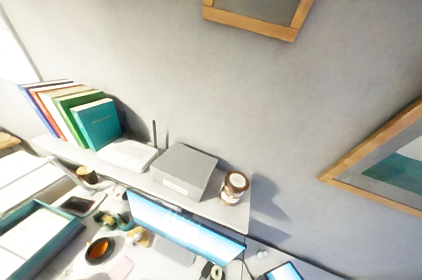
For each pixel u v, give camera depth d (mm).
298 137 412
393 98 298
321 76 312
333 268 824
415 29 237
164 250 713
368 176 408
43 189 792
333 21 259
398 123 302
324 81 316
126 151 517
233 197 429
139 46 395
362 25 252
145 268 655
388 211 471
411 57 257
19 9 439
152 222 629
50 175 845
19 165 850
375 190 429
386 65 272
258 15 278
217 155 558
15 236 589
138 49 401
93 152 520
